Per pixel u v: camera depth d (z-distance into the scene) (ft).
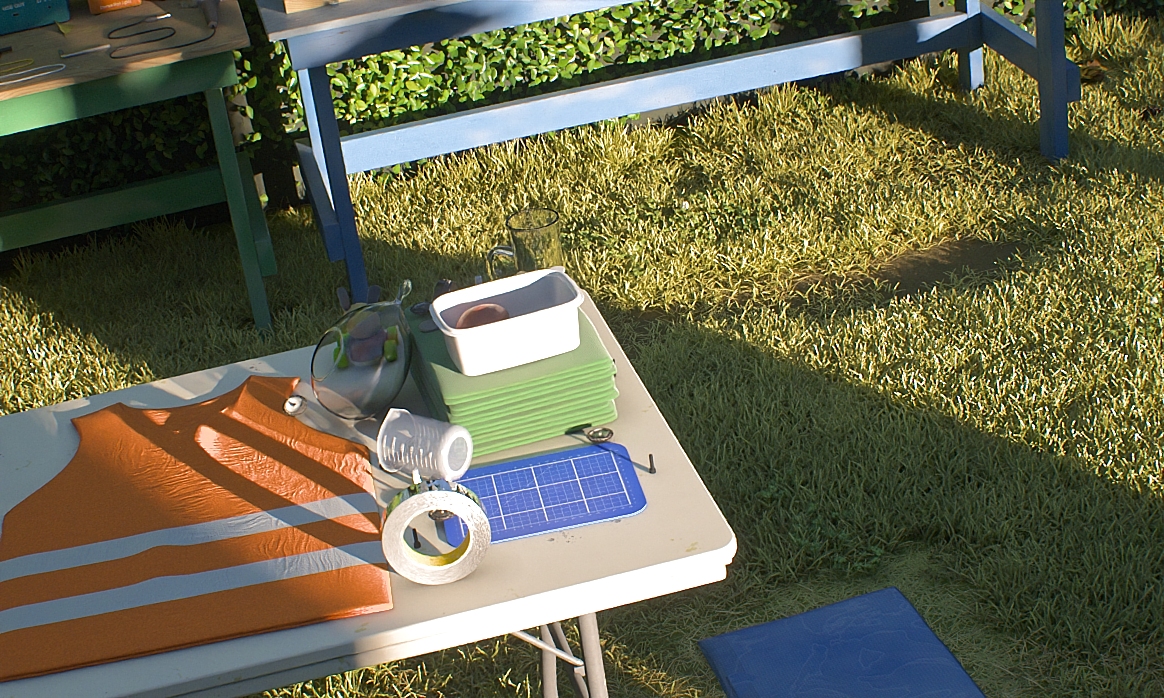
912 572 11.471
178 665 7.302
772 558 11.648
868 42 17.280
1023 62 16.743
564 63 17.333
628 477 8.066
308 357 9.414
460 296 8.567
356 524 7.977
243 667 7.255
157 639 7.418
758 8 17.699
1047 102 16.140
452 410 8.247
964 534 11.545
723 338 14.100
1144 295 13.694
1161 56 17.770
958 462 12.260
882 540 11.635
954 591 11.247
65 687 7.259
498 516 7.931
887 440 12.599
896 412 13.110
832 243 15.347
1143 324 13.522
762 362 13.764
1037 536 11.545
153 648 7.367
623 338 14.554
